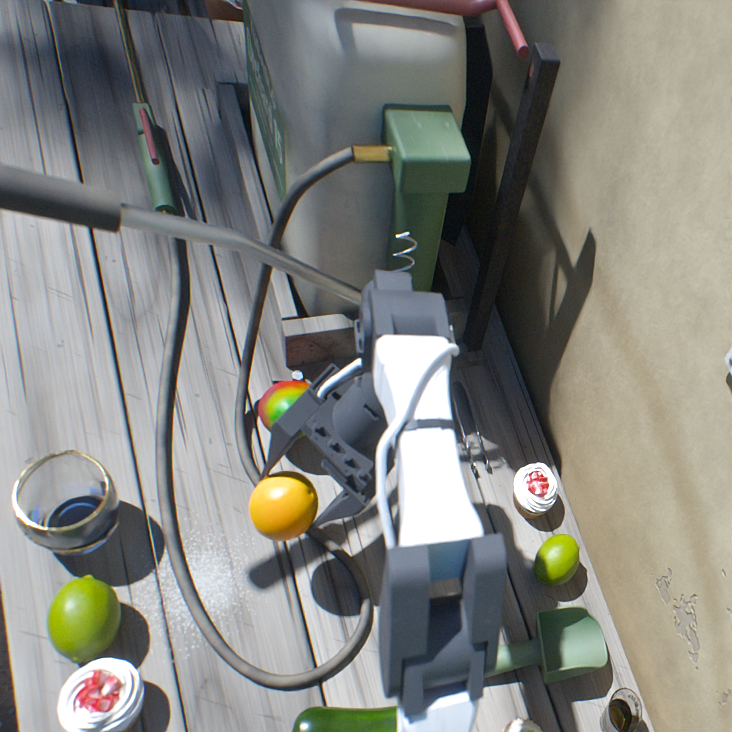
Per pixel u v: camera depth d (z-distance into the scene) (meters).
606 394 0.911
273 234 0.729
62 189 0.532
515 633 0.911
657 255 0.766
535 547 0.977
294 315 0.874
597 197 0.844
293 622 0.793
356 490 0.716
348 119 0.708
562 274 0.951
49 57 0.947
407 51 0.699
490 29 0.996
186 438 0.823
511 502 0.990
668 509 0.839
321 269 0.860
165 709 0.704
